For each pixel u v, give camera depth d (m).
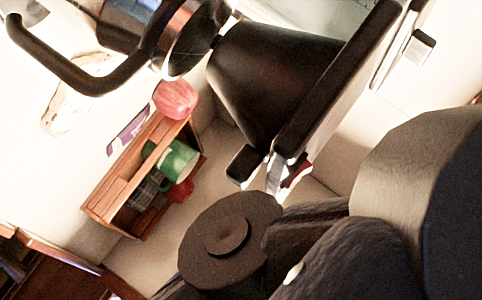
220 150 1.715
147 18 0.519
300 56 0.498
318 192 1.687
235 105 0.524
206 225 0.087
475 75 0.802
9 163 0.864
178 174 1.301
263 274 0.078
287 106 0.488
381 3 0.472
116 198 1.237
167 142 1.255
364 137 1.230
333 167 1.513
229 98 0.528
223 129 1.730
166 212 1.624
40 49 0.521
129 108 1.142
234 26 0.530
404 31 0.506
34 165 0.940
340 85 0.455
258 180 1.695
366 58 0.462
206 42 0.600
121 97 1.077
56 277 2.925
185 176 1.370
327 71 0.459
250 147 0.522
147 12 0.517
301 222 0.078
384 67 0.577
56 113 0.864
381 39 0.467
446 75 0.850
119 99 1.075
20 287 2.905
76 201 1.196
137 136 1.259
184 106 1.181
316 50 0.500
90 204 1.233
